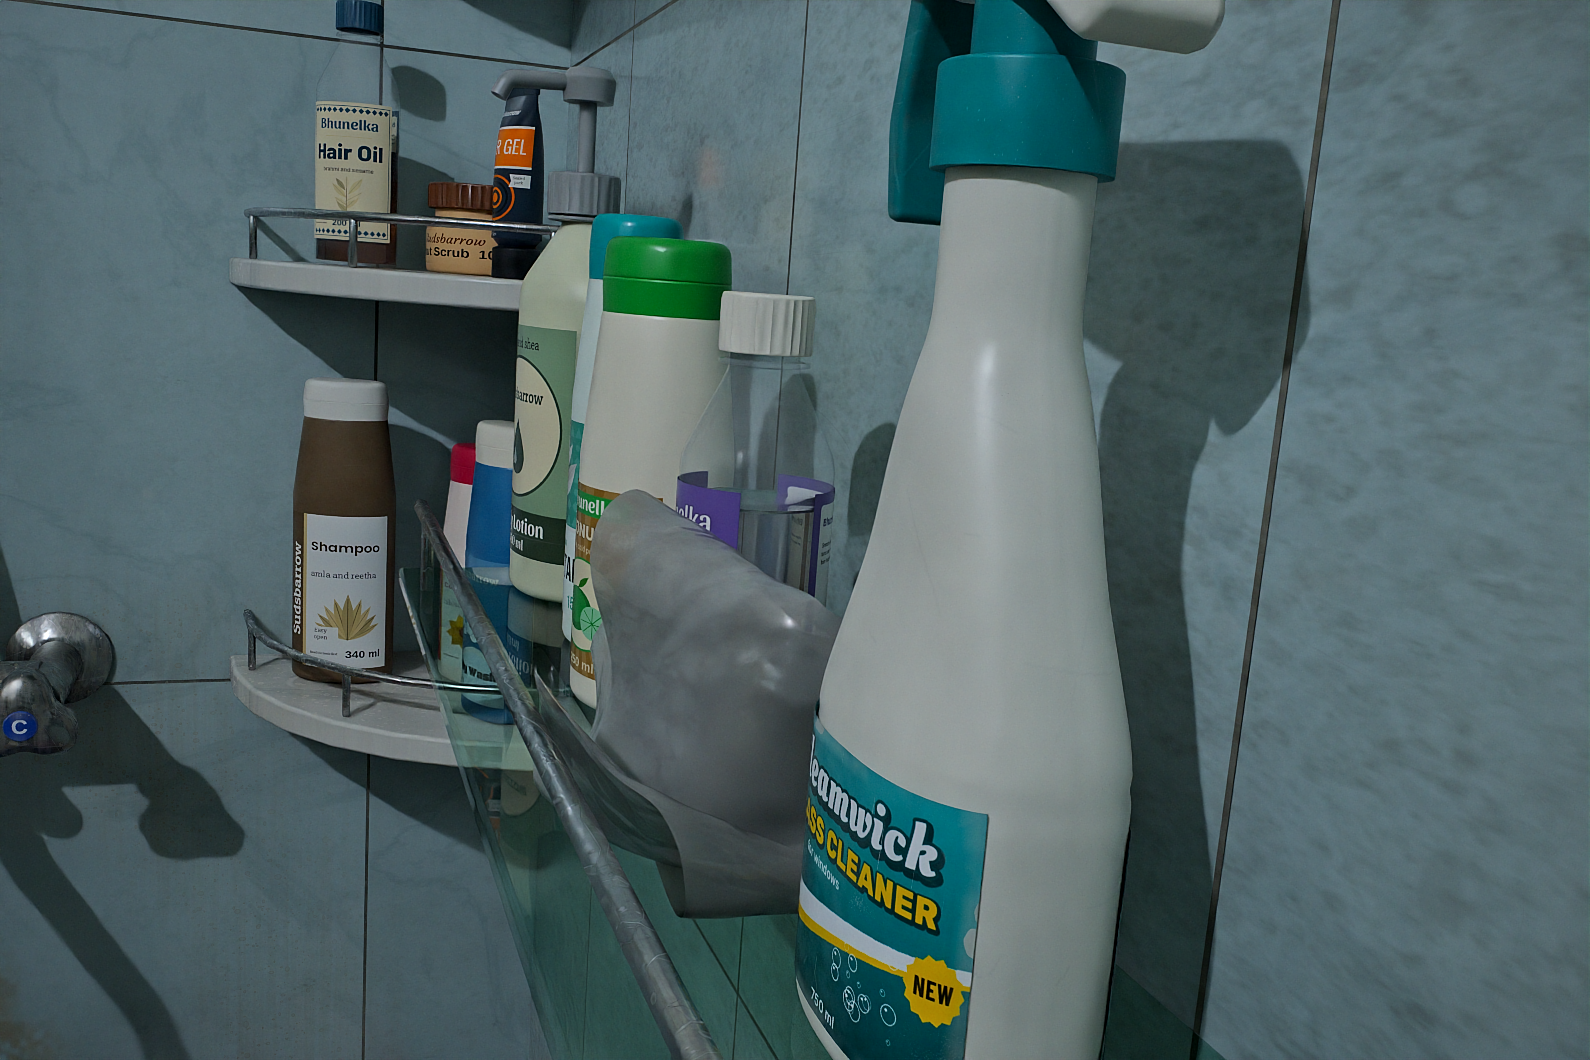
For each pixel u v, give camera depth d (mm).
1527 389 219
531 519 611
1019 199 232
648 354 440
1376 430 250
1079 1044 240
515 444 623
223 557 966
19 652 923
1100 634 235
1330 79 261
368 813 1036
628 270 440
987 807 227
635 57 794
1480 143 228
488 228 790
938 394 240
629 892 253
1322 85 263
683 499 393
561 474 599
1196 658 299
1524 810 219
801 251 532
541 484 604
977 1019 233
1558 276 214
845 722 256
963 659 231
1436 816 236
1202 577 297
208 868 1003
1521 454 220
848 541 485
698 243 439
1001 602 230
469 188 876
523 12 964
